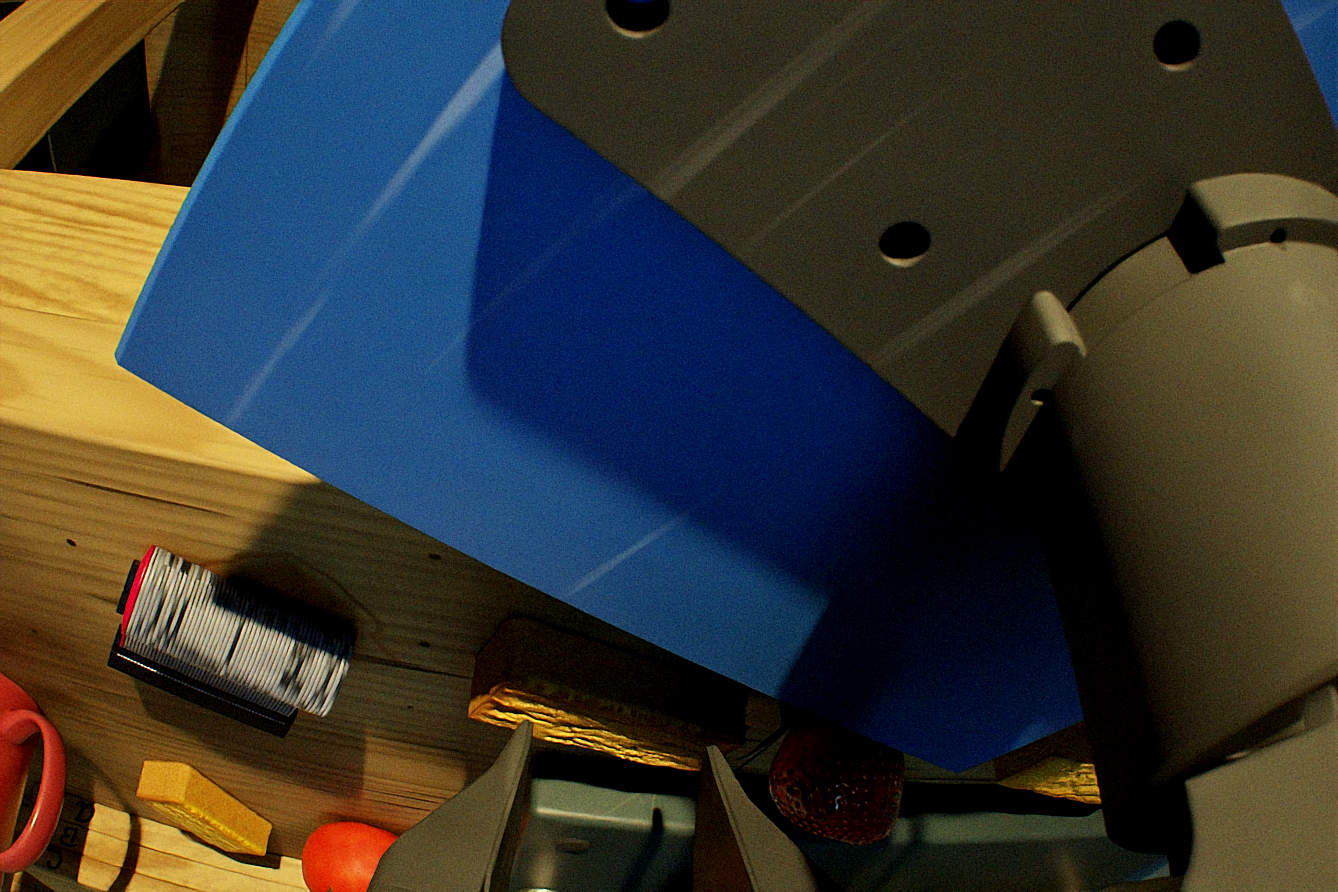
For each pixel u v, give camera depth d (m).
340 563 0.222
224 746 0.327
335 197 0.105
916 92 0.084
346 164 0.101
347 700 0.283
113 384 0.197
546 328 0.122
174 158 0.833
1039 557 0.161
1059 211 0.093
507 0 0.086
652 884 0.353
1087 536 0.091
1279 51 0.074
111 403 0.194
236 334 0.122
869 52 0.081
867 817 0.232
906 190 0.093
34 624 0.262
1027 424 0.107
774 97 0.085
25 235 0.273
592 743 0.253
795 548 0.158
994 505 0.149
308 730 0.305
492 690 0.228
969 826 0.324
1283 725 0.065
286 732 0.281
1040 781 0.289
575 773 0.303
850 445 0.138
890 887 0.368
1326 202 0.083
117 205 0.296
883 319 0.107
